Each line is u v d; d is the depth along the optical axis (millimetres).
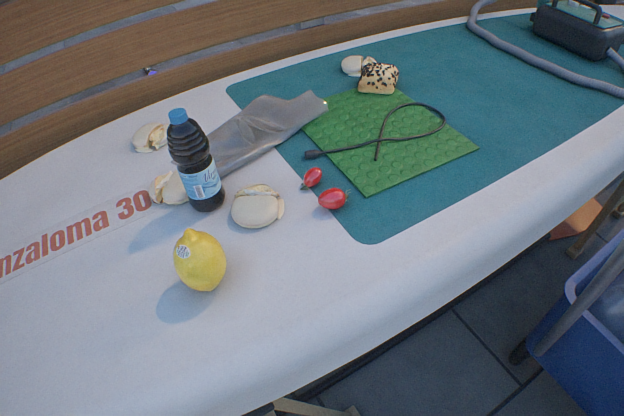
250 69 911
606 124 709
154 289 479
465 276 530
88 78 778
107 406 380
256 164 643
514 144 659
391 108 740
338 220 547
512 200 565
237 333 435
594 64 909
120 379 397
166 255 517
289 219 554
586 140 669
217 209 574
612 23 876
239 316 450
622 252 432
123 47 780
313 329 444
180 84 917
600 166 641
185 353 419
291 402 653
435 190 583
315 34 1030
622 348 626
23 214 588
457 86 807
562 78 842
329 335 447
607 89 789
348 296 466
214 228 547
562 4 961
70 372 401
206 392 403
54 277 495
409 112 729
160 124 711
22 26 625
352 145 660
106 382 394
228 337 431
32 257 521
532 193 578
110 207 587
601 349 675
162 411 389
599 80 843
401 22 1157
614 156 663
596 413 743
